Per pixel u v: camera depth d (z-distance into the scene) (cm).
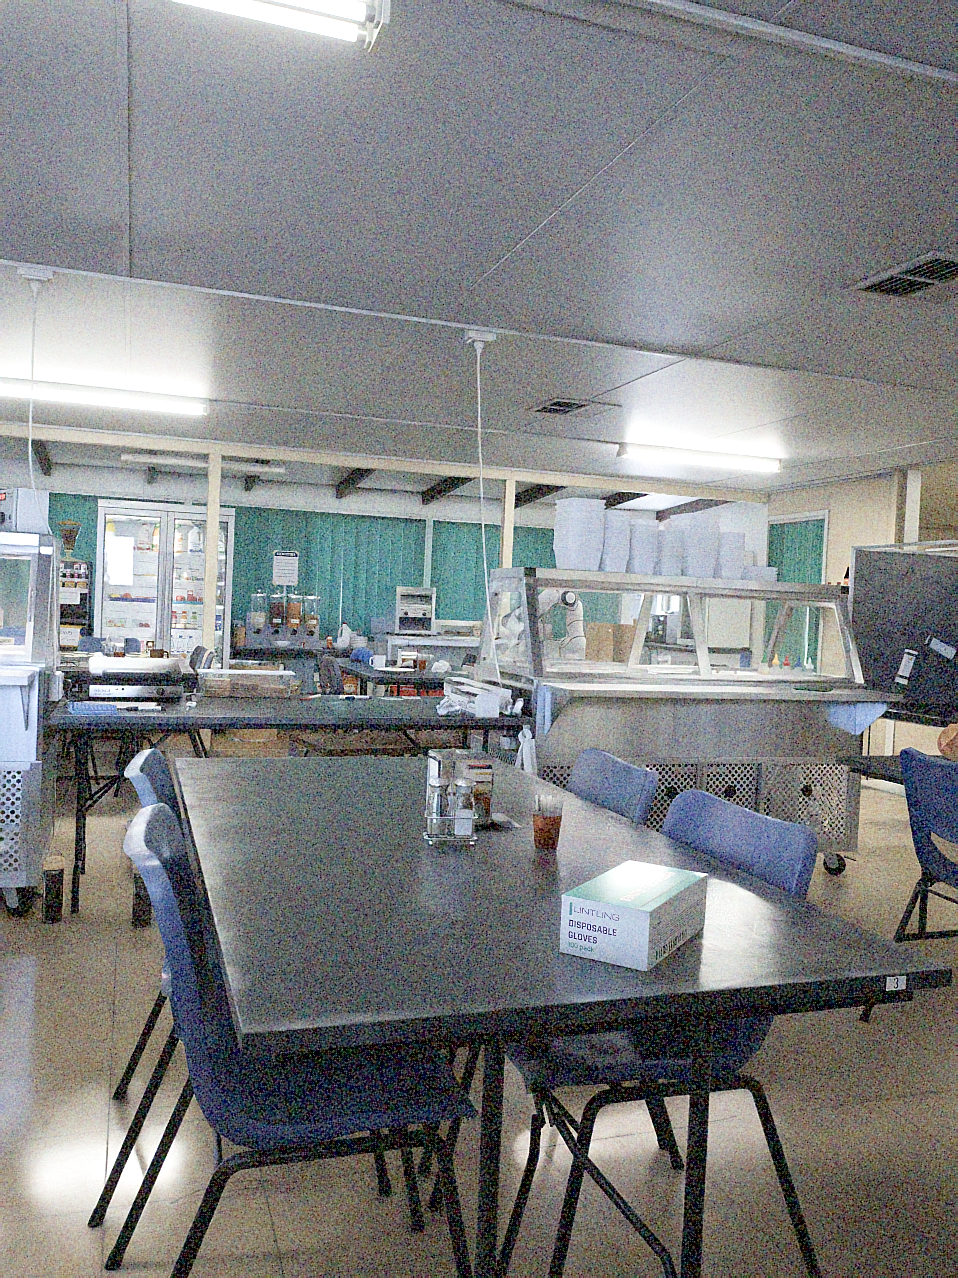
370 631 980.8
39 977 310.2
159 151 268.7
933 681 637.3
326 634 968.3
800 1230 170.3
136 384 573.3
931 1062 278.2
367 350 471.8
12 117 252.8
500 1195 206.2
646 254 329.2
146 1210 195.9
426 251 335.9
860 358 446.9
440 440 721.4
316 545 961.4
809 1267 171.3
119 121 251.8
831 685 467.0
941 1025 304.3
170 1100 238.7
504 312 401.0
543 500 1030.5
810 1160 224.9
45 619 366.2
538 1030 116.8
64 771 659.4
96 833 496.1
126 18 206.3
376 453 798.8
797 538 887.1
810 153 252.9
